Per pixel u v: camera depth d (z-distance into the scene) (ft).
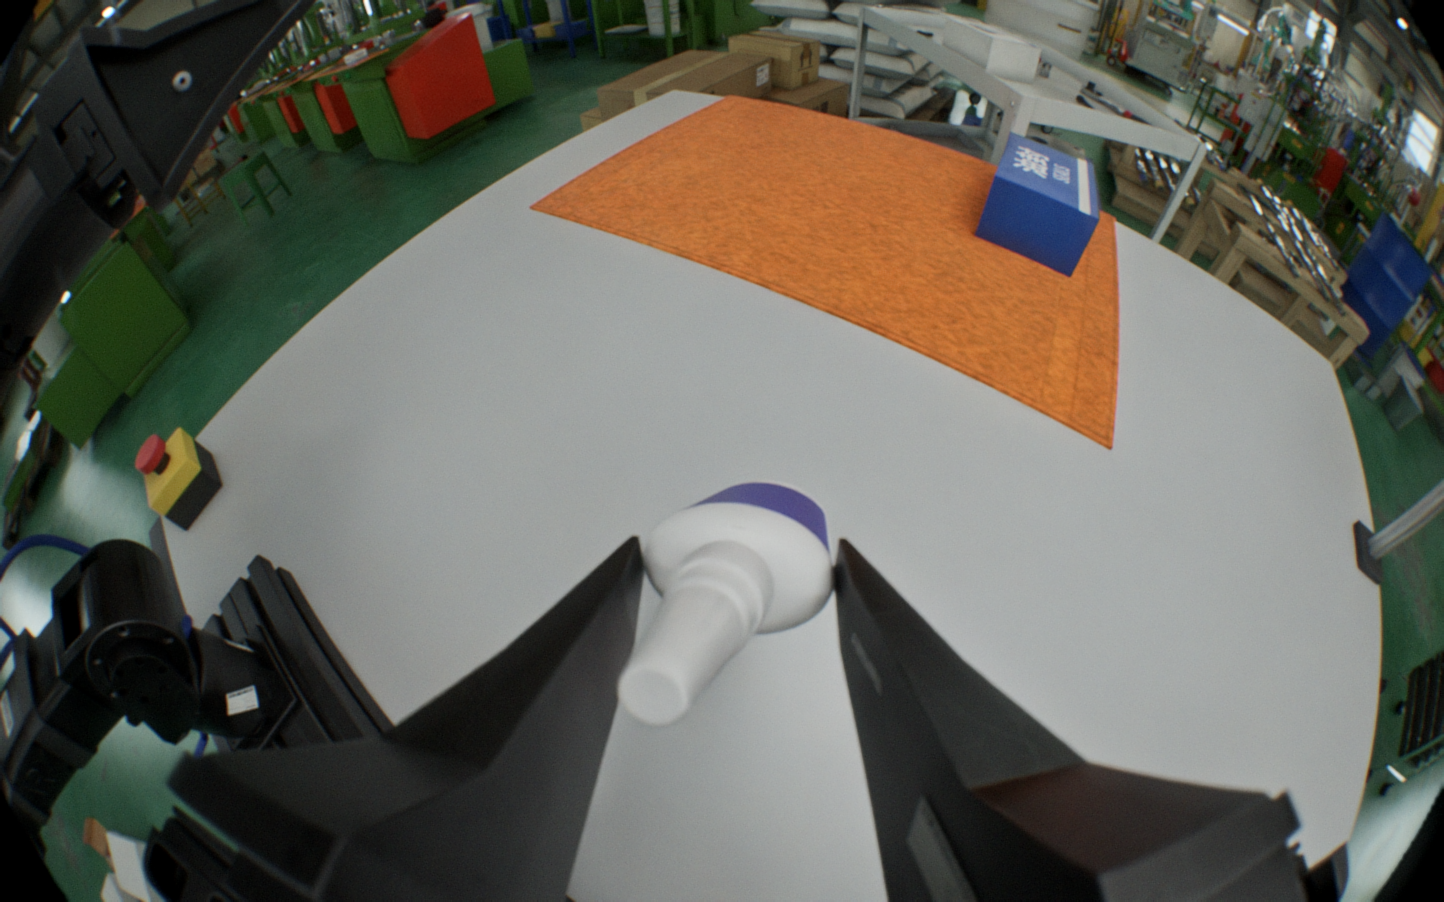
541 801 0.174
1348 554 0.748
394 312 1.489
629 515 1.029
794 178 1.822
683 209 1.699
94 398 4.281
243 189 10.503
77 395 3.896
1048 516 0.973
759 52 5.096
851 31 5.968
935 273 1.450
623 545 0.301
